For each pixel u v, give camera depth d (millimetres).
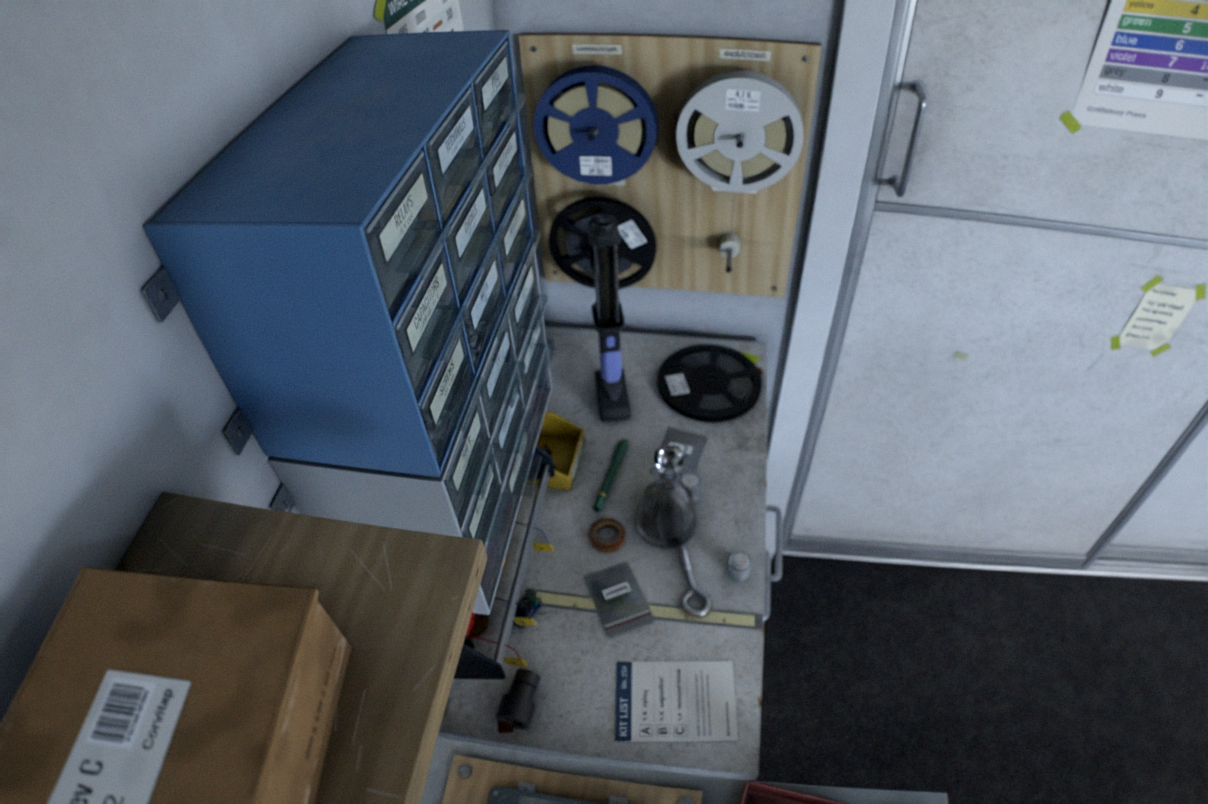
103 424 366
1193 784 1362
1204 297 1124
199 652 282
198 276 404
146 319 395
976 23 888
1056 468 1503
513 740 830
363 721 321
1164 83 887
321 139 441
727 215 1138
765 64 950
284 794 261
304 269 389
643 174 1106
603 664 898
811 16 903
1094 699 1519
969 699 1549
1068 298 1183
